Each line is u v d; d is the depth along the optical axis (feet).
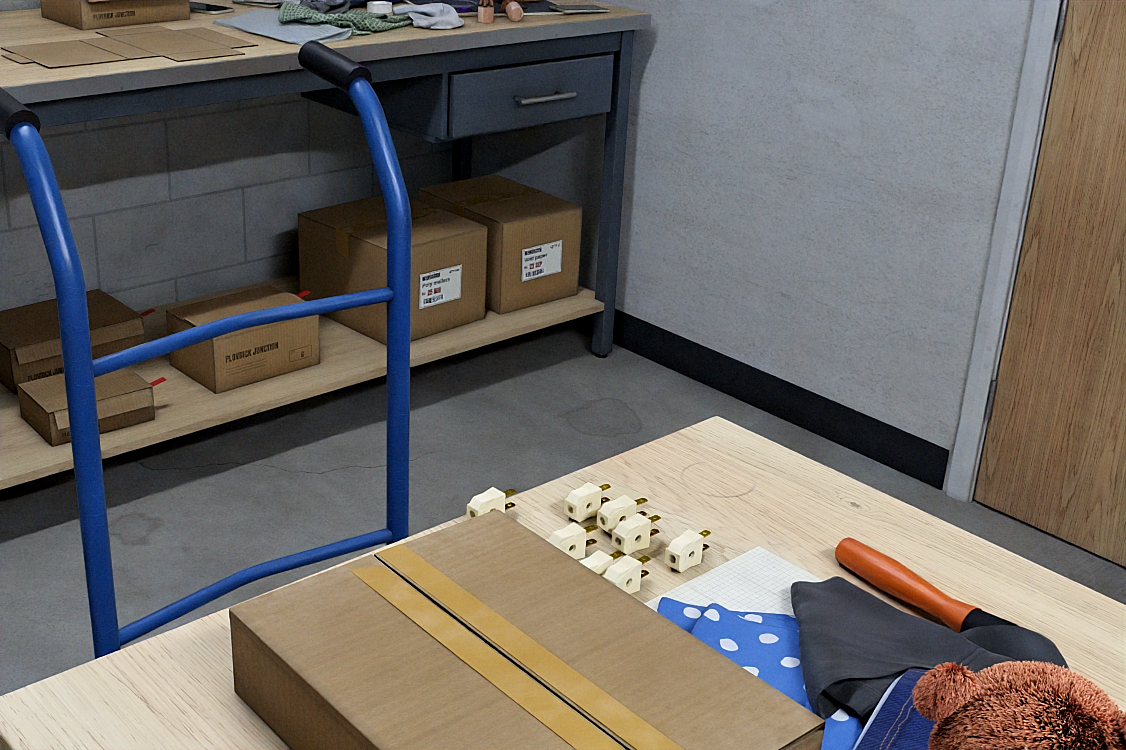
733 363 11.224
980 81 8.987
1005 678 2.259
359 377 10.098
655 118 11.225
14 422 9.102
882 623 3.279
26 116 3.817
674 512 3.783
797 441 10.629
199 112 10.977
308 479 9.684
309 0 10.200
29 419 9.039
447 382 11.310
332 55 4.604
